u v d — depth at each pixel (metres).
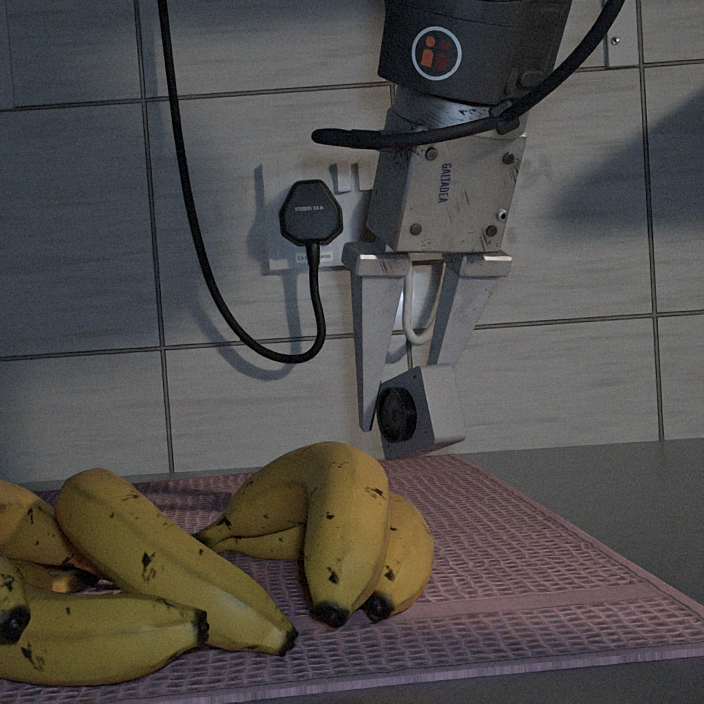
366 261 0.568
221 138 0.901
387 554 0.444
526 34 0.505
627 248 0.903
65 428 0.913
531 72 0.519
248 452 0.913
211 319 0.908
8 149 0.902
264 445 0.912
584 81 0.897
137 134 0.901
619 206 0.901
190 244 0.905
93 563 0.423
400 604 0.437
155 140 0.901
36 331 0.909
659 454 0.826
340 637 0.423
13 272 0.907
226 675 0.389
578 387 0.908
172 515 0.697
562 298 0.905
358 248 0.574
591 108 0.897
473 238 0.578
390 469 0.821
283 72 0.898
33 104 0.901
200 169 0.902
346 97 0.898
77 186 0.903
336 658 0.399
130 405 0.912
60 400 0.912
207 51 0.898
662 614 0.425
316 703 0.364
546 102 0.898
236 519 0.530
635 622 0.417
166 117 0.900
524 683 0.370
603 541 0.563
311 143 0.900
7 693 0.386
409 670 0.381
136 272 0.906
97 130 0.901
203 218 0.904
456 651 0.398
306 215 0.871
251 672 0.390
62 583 0.501
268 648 0.396
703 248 0.902
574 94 0.897
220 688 0.376
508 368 0.908
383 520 0.433
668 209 0.901
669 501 0.652
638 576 0.481
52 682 0.379
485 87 0.494
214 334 0.908
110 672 0.371
